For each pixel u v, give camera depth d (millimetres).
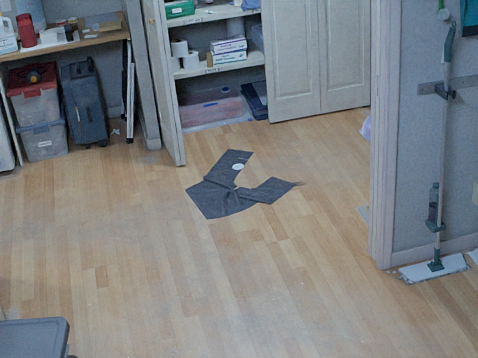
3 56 4206
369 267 3468
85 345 3155
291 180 4215
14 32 4575
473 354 2908
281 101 4767
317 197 4037
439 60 2919
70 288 3513
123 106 5027
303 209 3946
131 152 4673
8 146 4460
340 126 4746
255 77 5278
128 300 3403
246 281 3458
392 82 2904
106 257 3712
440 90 2916
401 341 3019
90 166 4559
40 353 1993
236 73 5223
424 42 2856
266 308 3279
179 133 4325
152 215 4017
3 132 4393
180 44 4588
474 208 3409
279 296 3344
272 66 4614
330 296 3312
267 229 3813
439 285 3306
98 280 3552
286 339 3095
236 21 4830
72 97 4512
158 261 3649
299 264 3536
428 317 3129
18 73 4649
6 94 4453
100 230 3930
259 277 3476
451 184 3290
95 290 3486
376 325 3119
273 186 4170
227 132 4801
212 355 3048
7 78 4635
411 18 2784
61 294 3477
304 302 3293
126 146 4751
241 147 4607
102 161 4602
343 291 3334
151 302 3379
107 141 4740
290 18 4474
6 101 4396
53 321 2101
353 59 4739
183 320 3254
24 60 4766
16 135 4580
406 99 2980
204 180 4291
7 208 4206
